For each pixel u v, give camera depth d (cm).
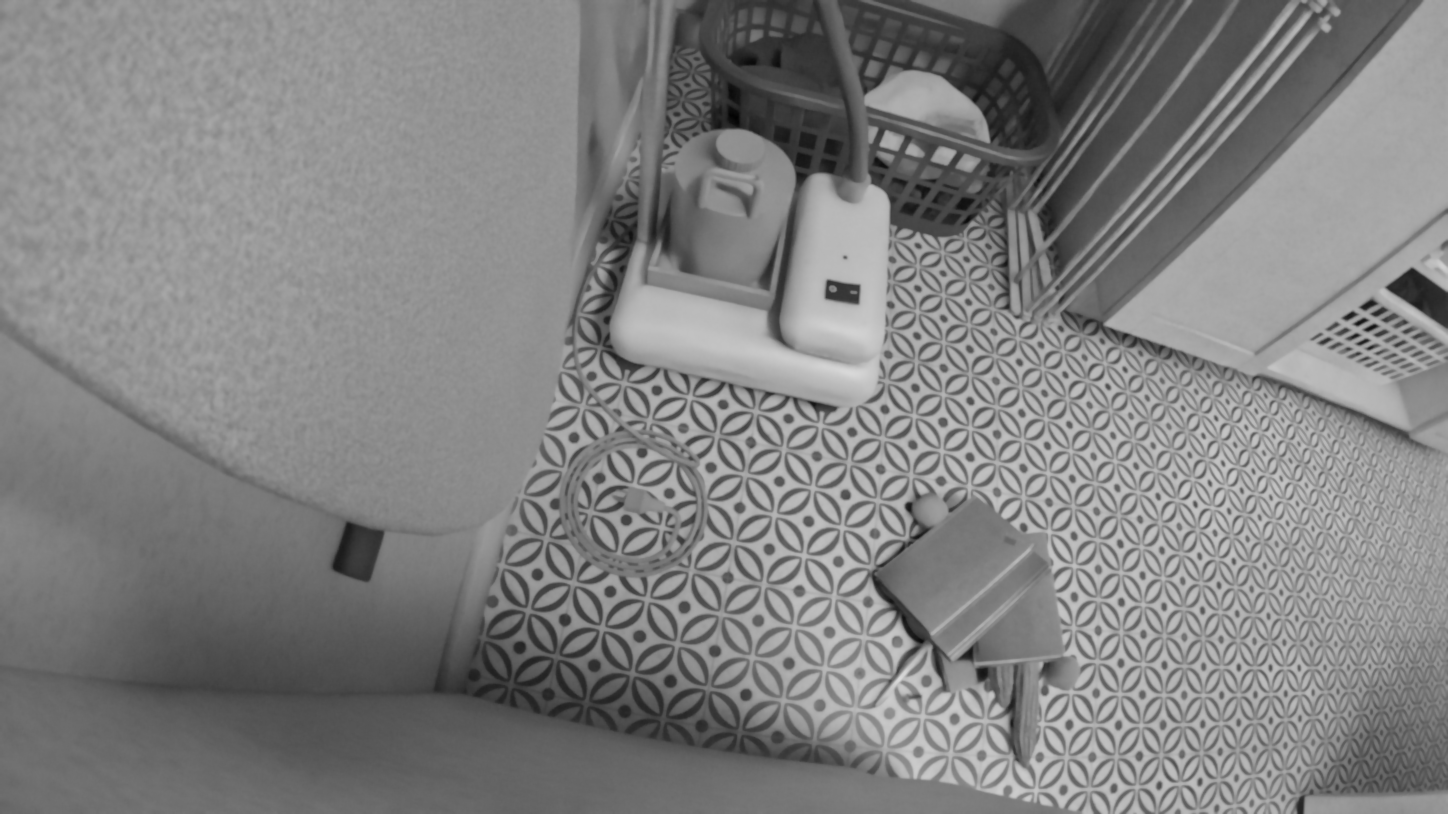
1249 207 68.4
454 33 22.7
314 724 27.3
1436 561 103.1
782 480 90.1
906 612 80.8
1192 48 77.8
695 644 79.0
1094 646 85.2
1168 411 106.2
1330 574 96.6
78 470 16.5
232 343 14.7
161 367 12.0
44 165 7.3
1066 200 117.1
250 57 12.2
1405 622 94.3
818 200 87.2
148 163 10.1
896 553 87.8
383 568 47.5
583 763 41.9
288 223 16.1
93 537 17.4
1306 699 84.5
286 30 13.2
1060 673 79.5
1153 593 90.1
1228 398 110.5
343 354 21.2
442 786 24.2
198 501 24.2
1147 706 81.8
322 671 38.2
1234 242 75.5
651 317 83.3
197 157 11.6
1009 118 108.8
